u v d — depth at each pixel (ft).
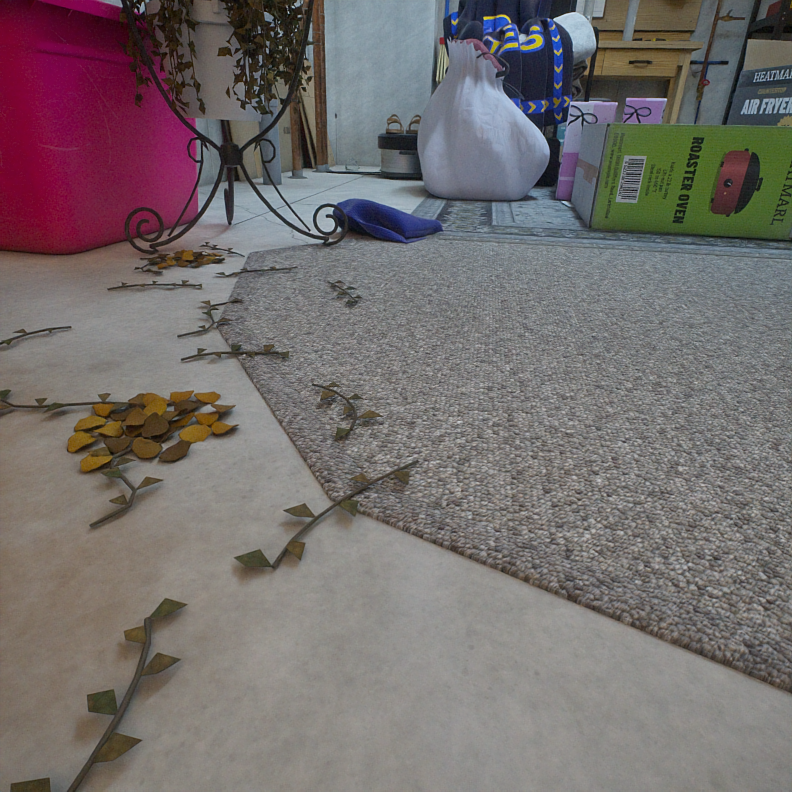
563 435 1.546
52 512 1.187
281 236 4.119
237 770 0.726
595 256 3.770
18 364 1.884
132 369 1.872
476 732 0.780
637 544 1.146
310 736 0.769
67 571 1.035
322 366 1.939
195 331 2.173
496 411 1.667
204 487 1.283
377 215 4.086
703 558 1.113
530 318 2.495
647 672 0.874
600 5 11.806
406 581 1.035
